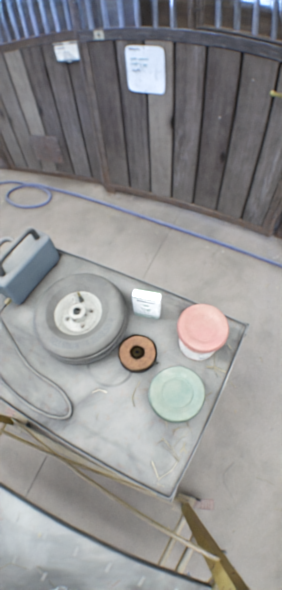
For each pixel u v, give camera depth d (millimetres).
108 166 1857
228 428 1341
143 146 1585
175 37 878
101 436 675
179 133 1399
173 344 758
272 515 1141
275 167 1308
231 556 1081
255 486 1211
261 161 1320
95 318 751
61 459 798
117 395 714
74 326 744
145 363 719
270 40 710
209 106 1172
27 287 817
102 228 1928
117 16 2200
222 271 1711
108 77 1214
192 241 1822
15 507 427
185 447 649
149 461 643
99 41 1009
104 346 694
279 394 1383
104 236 1895
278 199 1472
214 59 924
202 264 1742
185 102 1206
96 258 1821
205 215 1915
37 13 1421
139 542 1152
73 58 1183
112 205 1989
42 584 367
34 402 721
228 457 1284
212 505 1075
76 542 399
